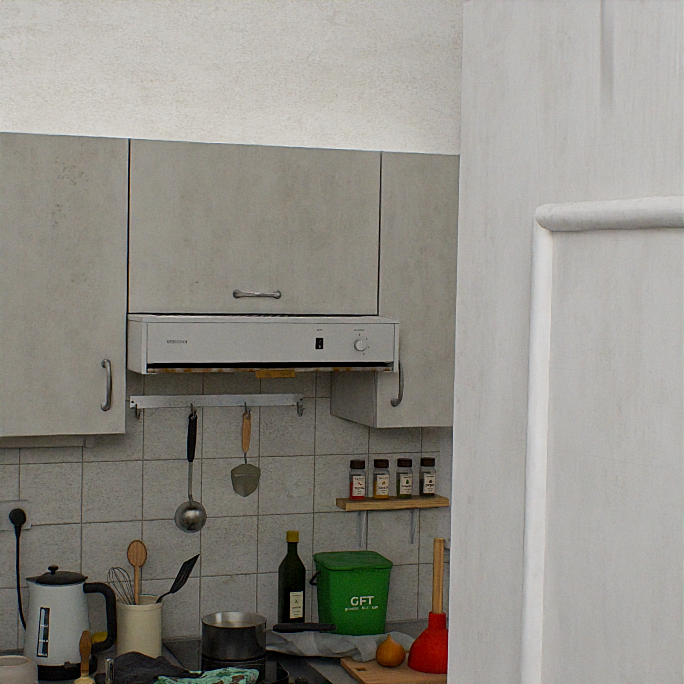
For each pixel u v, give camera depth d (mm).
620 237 847
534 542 931
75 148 3121
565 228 898
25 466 3442
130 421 3525
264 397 3637
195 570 3604
